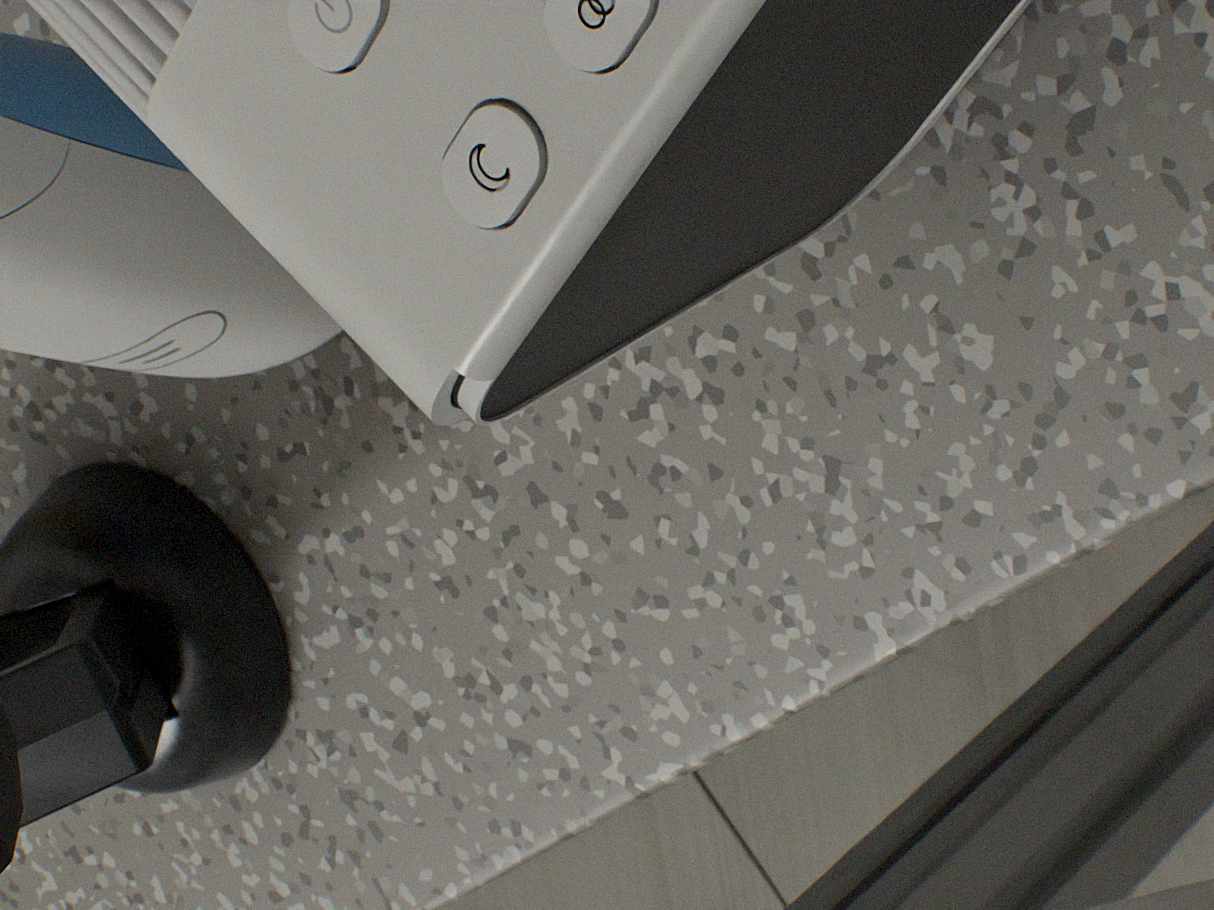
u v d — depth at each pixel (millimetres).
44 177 337
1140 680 708
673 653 405
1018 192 346
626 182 262
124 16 288
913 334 362
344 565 437
